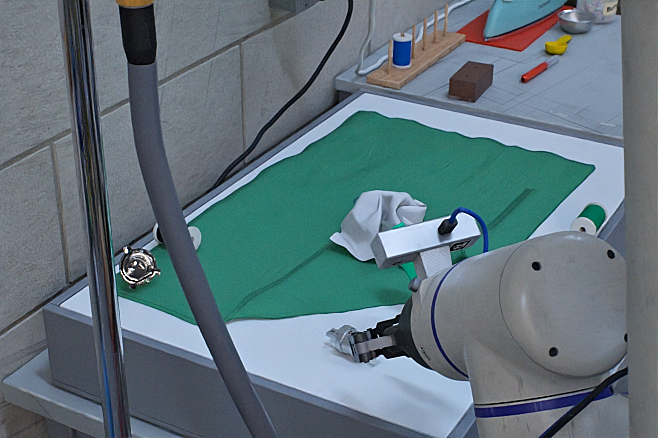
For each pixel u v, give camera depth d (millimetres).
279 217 1465
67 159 1369
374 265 1361
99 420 1281
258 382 1159
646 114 523
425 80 1894
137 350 1229
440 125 1733
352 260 1371
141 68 765
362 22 1969
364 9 1964
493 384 795
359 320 1261
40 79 1294
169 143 1548
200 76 1575
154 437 1253
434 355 891
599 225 1421
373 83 1873
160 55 1482
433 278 907
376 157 1617
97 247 861
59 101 1332
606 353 756
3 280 1320
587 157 1635
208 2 1549
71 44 785
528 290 747
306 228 1444
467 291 817
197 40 1548
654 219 530
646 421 561
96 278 873
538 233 1437
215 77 1608
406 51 1889
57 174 1364
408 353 969
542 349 745
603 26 2140
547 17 2153
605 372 763
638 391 566
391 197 1380
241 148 1716
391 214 1370
